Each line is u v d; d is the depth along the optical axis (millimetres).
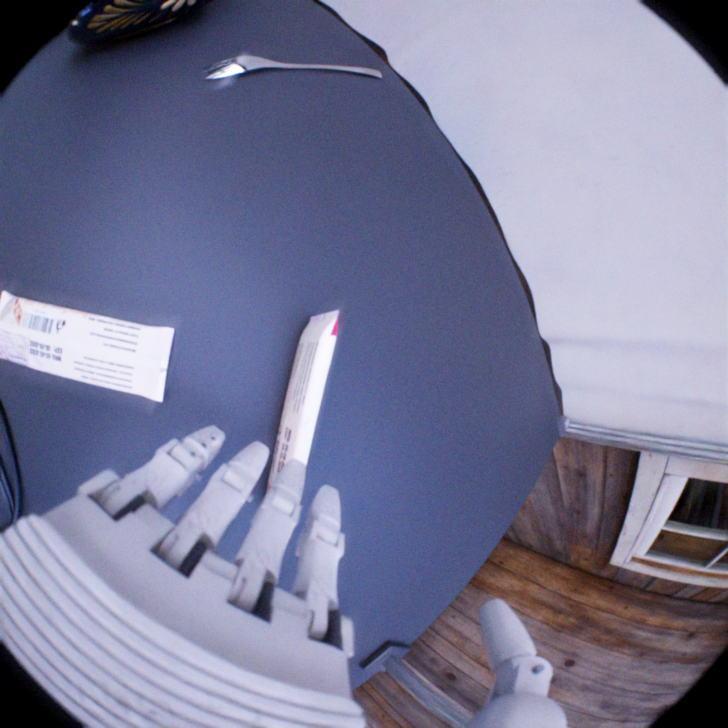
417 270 253
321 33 171
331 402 216
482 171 287
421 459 269
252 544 73
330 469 219
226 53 129
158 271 146
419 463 268
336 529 107
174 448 86
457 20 128
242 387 181
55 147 70
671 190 127
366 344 229
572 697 431
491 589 1421
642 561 617
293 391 175
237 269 174
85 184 102
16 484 75
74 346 108
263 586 57
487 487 337
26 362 87
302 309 200
